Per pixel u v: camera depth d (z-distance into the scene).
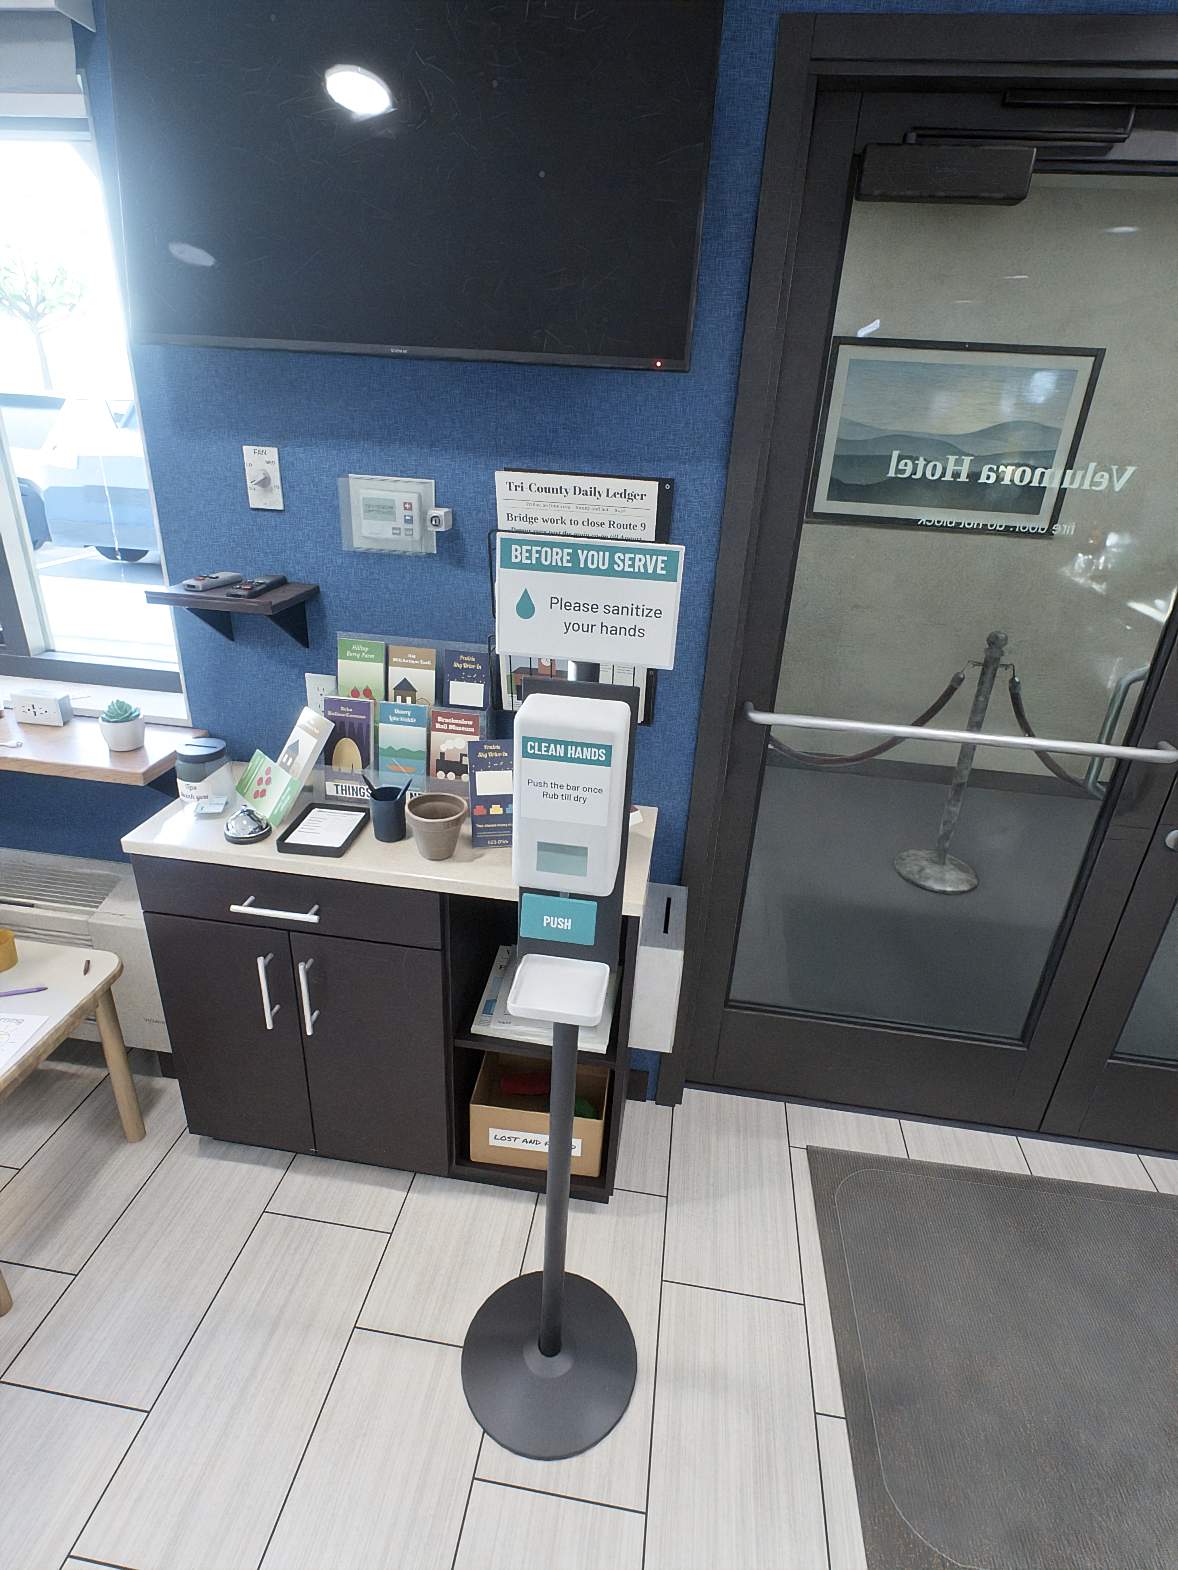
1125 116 1.251
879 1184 1.907
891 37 1.186
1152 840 1.714
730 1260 1.725
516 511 1.431
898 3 1.179
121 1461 1.350
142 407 1.570
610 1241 1.750
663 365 1.304
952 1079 2.040
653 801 1.758
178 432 1.579
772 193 1.282
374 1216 1.774
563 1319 1.570
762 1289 1.671
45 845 2.049
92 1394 1.436
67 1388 1.443
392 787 1.577
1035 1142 2.052
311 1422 1.415
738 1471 1.382
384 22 1.225
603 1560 1.266
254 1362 1.497
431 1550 1.266
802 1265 1.723
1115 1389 1.525
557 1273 1.401
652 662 0.940
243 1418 1.415
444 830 1.458
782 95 1.231
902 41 1.186
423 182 1.277
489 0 1.200
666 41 1.185
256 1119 1.791
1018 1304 1.663
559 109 1.226
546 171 1.251
